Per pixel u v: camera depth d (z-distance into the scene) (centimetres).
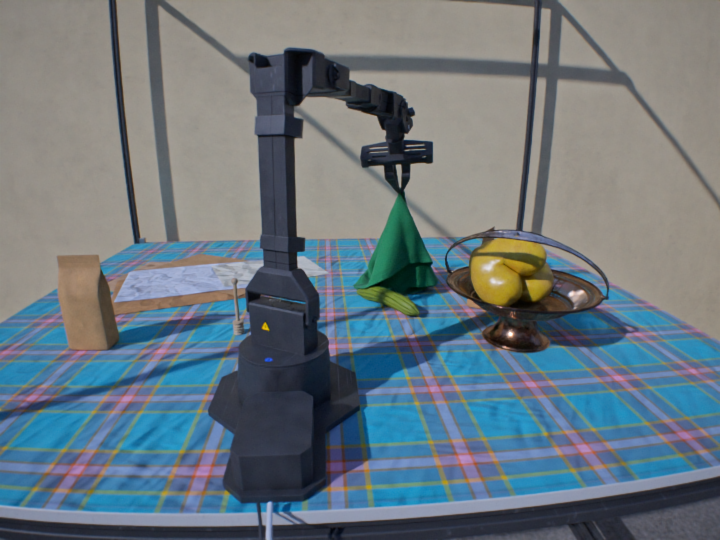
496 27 147.2
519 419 55.8
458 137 158.7
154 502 42.0
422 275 99.9
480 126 158.0
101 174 153.0
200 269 120.8
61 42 137.3
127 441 51.0
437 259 132.8
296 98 49.3
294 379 53.6
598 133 161.6
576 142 162.2
